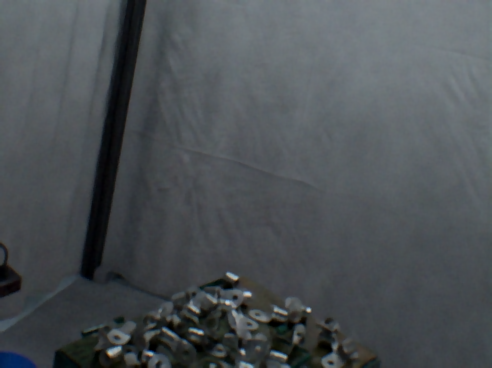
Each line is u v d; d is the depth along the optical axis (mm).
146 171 1665
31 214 1466
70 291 1607
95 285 1647
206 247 1631
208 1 1591
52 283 1581
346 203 1527
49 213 1553
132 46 1606
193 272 1638
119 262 1714
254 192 1584
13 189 1395
